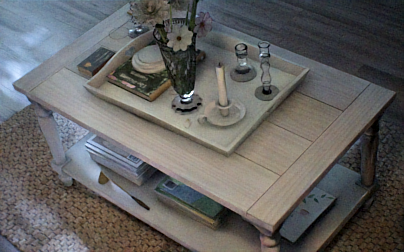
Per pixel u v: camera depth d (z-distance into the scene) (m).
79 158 2.521
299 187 1.830
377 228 2.312
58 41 3.288
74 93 2.204
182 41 1.863
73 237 2.416
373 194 2.418
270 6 3.319
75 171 2.476
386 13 3.185
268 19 3.245
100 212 2.484
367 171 2.240
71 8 3.482
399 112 2.713
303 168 1.877
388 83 2.841
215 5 3.372
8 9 3.534
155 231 2.399
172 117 2.064
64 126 2.833
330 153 1.906
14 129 2.850
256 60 2.211
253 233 2.200
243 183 1.860
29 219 2.495
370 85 2.089
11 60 3.218
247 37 2.323
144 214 2.301
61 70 2.297
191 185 1.893
